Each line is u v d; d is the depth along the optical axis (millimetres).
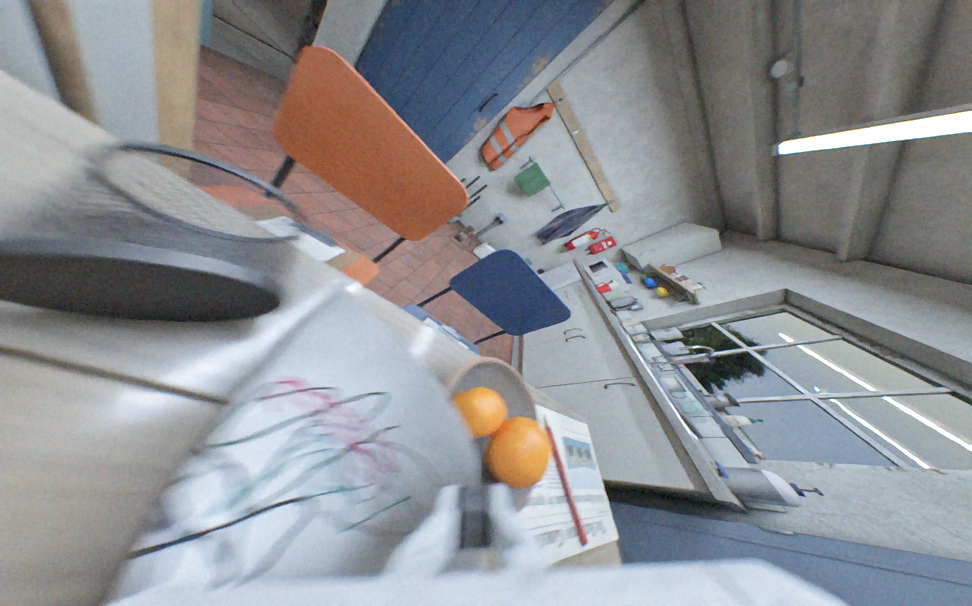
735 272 1694
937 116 715
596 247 2552
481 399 182
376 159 418
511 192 2244
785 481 827
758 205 1596
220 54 1151
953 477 669
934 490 669
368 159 418
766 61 1102
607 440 855
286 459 102
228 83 1084
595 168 1966
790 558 528
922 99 809
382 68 1634
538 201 2275
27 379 82
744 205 1834
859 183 1034
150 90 398
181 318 115
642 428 823
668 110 1636
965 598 409
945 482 669
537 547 71
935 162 872
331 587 55
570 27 1346
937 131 716
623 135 1781
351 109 362
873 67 798
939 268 1054
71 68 287
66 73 289
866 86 901
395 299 1133
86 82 304
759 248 1749
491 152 1898
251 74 1248
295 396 108
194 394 109
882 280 1150
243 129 1002
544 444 162
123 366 99
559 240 2586
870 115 875
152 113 427
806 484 797
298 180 1081
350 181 449
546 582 56
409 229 532
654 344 1586
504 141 1827
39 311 91
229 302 108
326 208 1119
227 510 85
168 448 96
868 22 805
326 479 111
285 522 97
